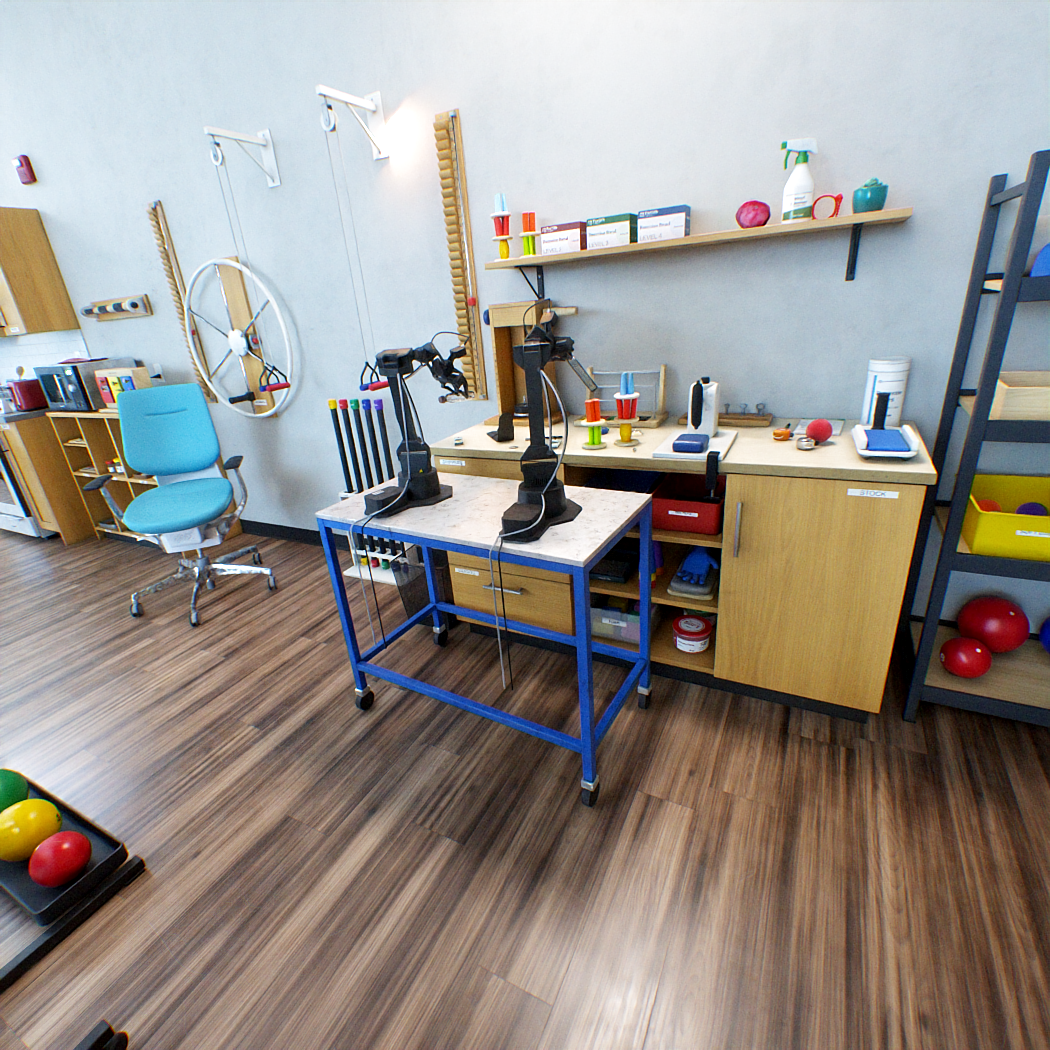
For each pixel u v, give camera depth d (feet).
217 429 11.646
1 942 4.470
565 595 6.697
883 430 5.193
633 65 5.907
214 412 11.479
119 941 4.391
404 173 7.570
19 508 12.891
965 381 5.606
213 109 8.644
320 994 3.922
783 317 6.134
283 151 8.337
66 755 6.401
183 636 8.619
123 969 4.196
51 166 10.964
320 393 9.863
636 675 5.746
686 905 4.253
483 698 6.651
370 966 4.059
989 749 5.323
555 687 6.717
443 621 8.071
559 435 6.696
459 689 6.845
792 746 5.568
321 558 10.878
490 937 4.168
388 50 7.048
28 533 13.288
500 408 7.552
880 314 5.723
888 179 5.306
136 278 11.036
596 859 4.658
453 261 7.601
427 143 7.265
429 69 6.901
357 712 6.625
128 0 8.620
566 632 6.907
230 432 11.480
